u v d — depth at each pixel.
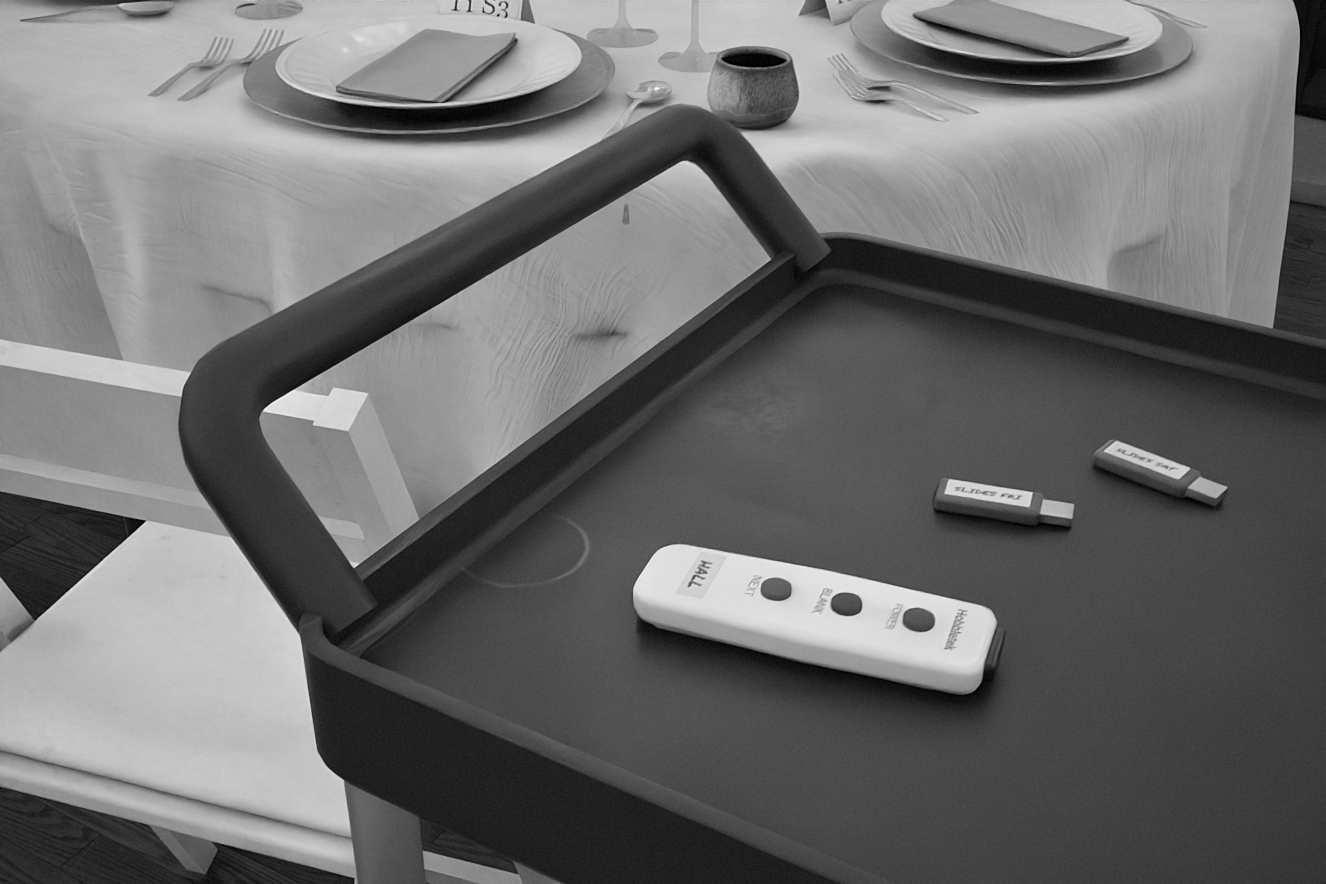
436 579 0.629
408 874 0.621
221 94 1.417
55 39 1.548
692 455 0.716
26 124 1.448
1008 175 1.338
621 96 1.423
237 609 1.285
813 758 0.544
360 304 0.633
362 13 1.643
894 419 0.746
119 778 1.125
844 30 1.610
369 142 1.295
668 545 0.654
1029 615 0.616
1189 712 0.567
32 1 1.662
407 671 0.582
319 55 1.445
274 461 0.580
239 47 1.537
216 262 1.372
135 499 1.029
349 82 1.365
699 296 1.301
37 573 2.085
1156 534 0.665
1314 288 2.891
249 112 1.367
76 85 1.418
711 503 0.682
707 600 0.593
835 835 0.513
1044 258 1.407
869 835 0.513
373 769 0.563
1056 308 0.825
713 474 0.702
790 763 0.542
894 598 0.596
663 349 0.751
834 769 0.540
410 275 0.656
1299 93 3.529
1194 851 0.509
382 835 0.605
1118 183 1.408
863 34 1.539
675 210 1.261
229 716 1.172
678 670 0.584
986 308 0.845
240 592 1.305
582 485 0.693
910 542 0.658
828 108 1.401
